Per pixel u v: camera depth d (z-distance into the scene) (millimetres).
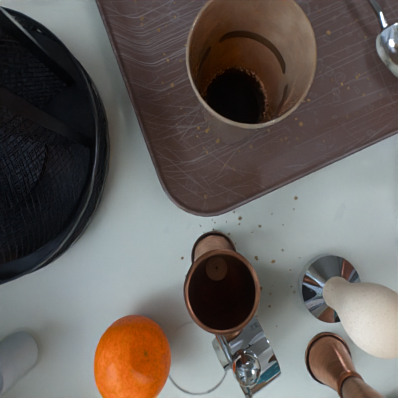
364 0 281
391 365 276
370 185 280
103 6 274
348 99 279
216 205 268
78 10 293
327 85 280
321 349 265
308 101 281
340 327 278
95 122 249
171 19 286
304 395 278
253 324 210
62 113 277
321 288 260
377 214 279
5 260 236
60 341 286
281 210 282
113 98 290
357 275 268
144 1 288
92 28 292
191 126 284
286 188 283
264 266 282
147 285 285
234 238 283
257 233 283
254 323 210
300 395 278
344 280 249
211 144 283
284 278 281
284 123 281
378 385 276
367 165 281
